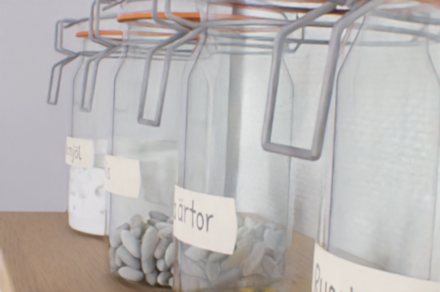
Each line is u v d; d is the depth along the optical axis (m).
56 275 0.456
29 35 0.715
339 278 0.184
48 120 0.726
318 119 0.166
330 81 0.165
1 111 0.712
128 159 0.425
